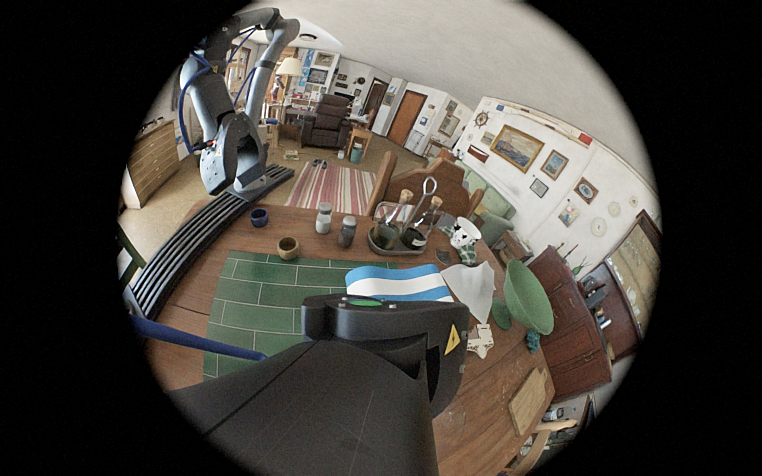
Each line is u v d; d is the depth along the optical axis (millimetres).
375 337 59
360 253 402
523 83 1040
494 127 2263
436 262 488
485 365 287
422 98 4106
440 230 631
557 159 1306
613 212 652
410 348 54
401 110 4761
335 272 337
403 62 2418
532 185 1738
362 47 1993
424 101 4098
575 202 1152
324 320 62
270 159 1864
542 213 1620
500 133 2130
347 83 3682
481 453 109
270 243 314
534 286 418
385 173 448
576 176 1093
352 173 2352
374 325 60
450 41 1007
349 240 379
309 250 349
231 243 264
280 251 288
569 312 901
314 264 328
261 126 852
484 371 276
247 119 159
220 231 256
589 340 580
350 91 3923
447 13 496
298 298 265
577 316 803
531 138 1610
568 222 1249
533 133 1583
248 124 164
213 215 248
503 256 1877
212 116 101
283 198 1448
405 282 318
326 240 388
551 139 1329
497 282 544
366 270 282
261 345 178
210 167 129
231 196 308
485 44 754
